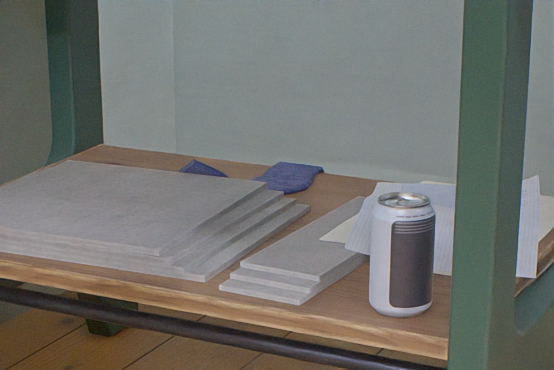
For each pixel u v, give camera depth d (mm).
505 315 1430
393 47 2472
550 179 2419
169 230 1671
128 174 1901
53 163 2129
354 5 2478
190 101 2710
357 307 1519
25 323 2375
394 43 2468
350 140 2577
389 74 2494
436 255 1664
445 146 2491
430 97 2472
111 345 2280
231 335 1679
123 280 1608
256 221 1752
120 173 1906
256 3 2569
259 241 1714
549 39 2332
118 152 2134
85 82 2115
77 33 2073
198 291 1571
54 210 1753
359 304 1527
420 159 2523
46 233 1668
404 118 2510
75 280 1634
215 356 2232
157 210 1746
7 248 1704
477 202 1349
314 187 1944
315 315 1499
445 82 2448
